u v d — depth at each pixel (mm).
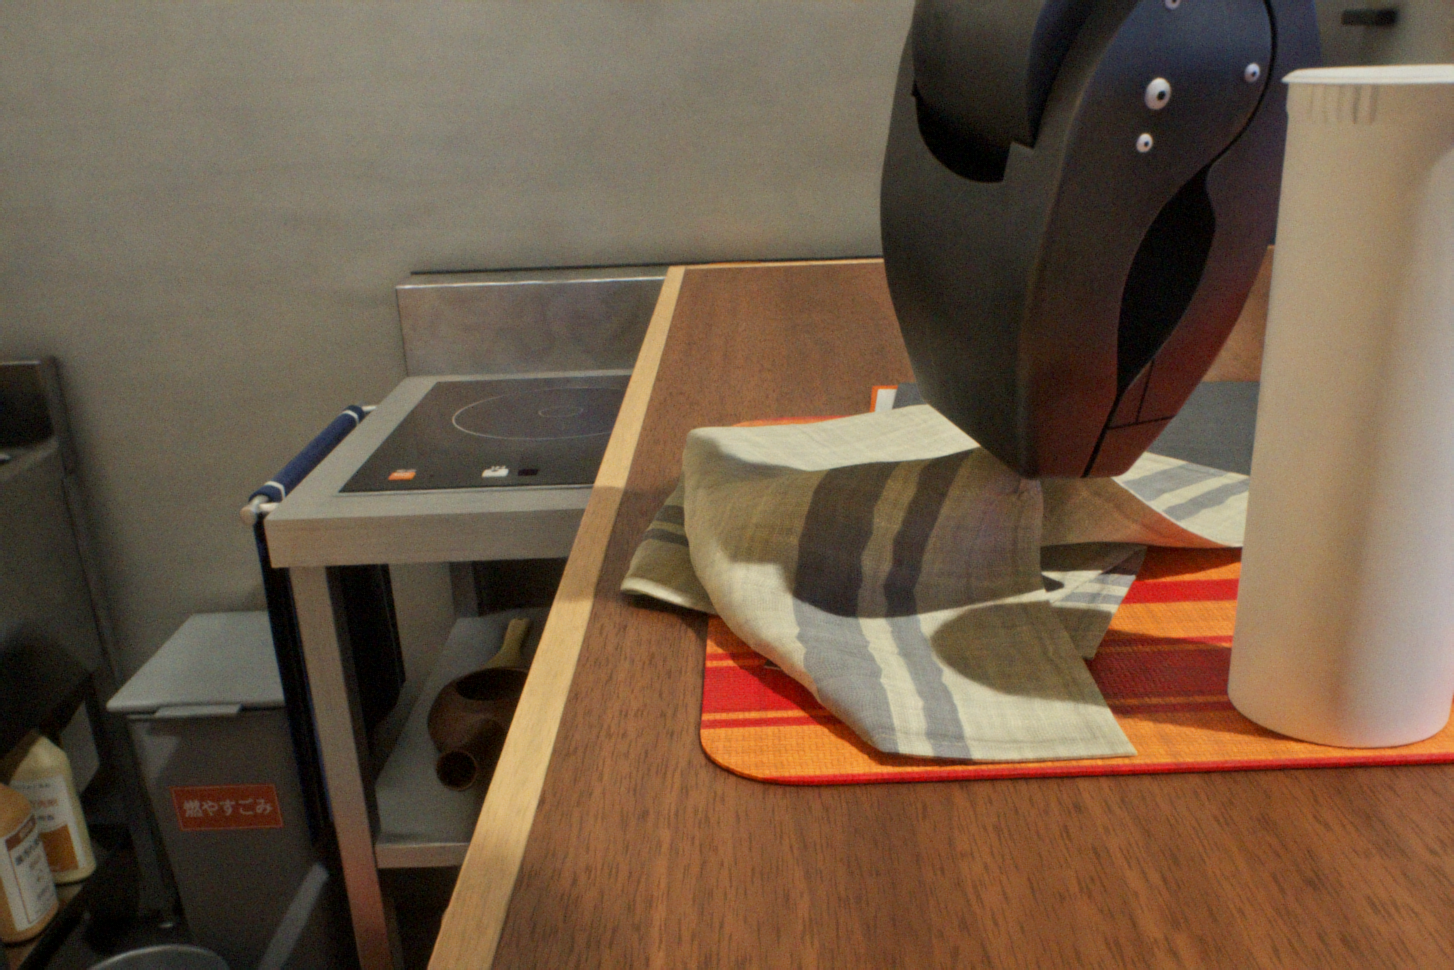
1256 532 313
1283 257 291
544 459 1255
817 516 385
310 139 1589
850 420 533
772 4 1539
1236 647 329
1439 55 1317
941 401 388
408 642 1838
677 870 279
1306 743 316
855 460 504
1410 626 300
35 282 1649
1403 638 301
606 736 334
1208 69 306
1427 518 290
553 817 300
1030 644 360
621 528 476
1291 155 284
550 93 1573
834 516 385
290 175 1604
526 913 267
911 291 375
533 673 368
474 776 1304
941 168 349
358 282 1653
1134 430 360
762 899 269
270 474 1745
